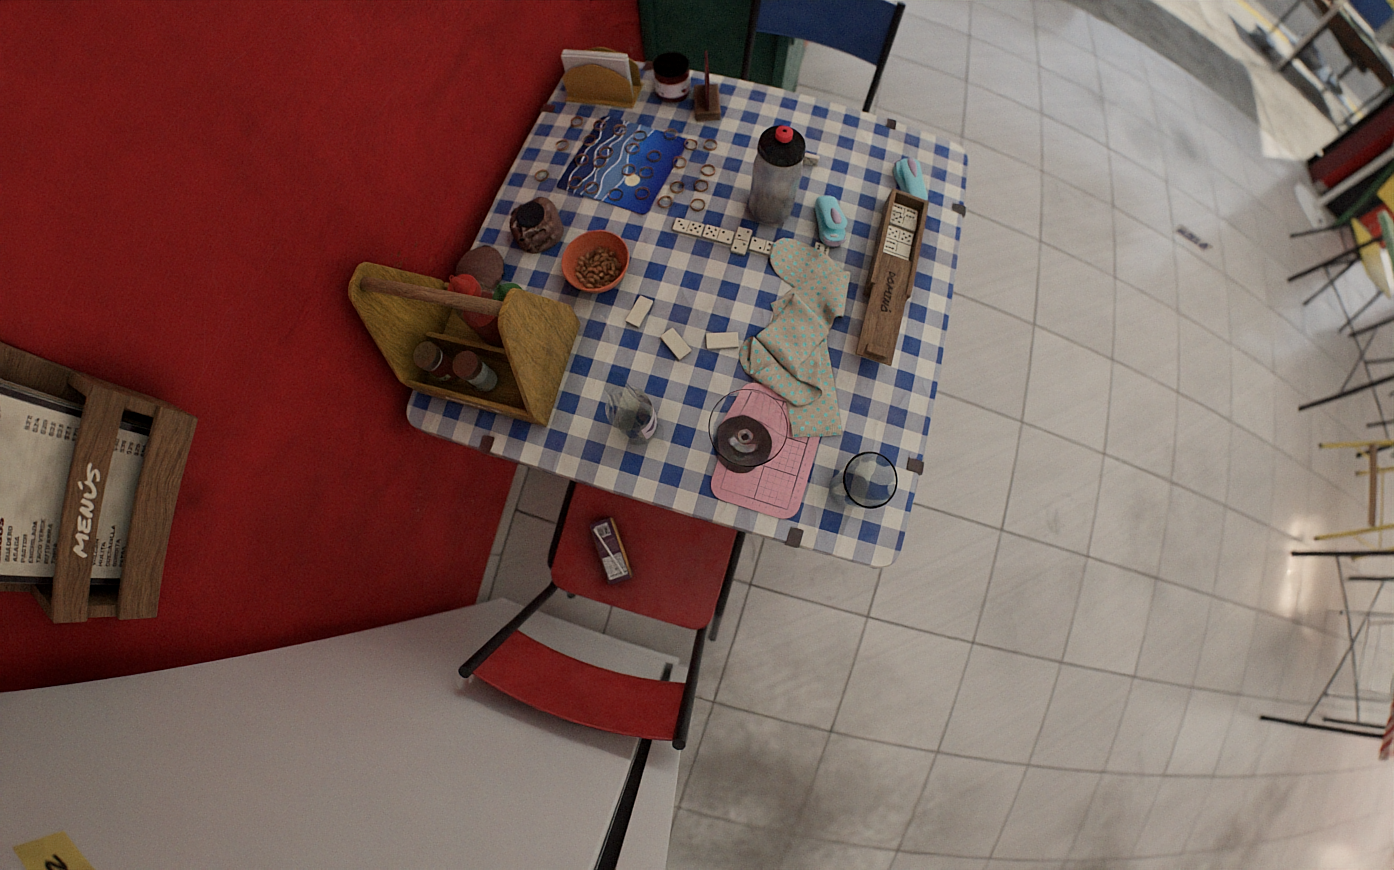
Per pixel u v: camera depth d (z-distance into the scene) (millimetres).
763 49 1222
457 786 474
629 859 448
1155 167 1775
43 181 177
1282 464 1575
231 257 425
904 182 880
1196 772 1393
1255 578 1506
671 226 883
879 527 810
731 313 859
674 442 828
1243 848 1310
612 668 1150
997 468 1571
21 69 105
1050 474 1568
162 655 415
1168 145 1803
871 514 813
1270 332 1666
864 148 912
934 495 1559
